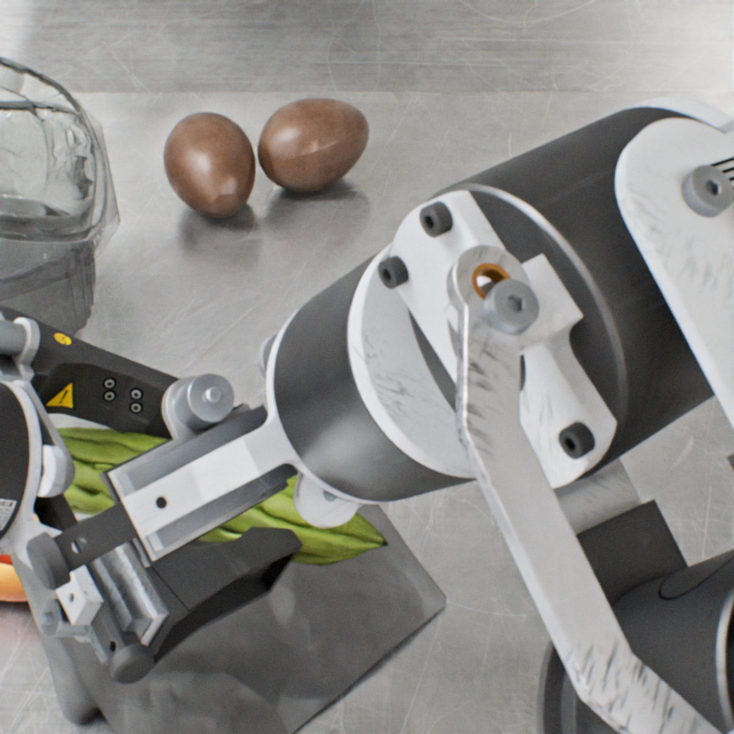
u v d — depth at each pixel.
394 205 0.783
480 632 0.540
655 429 0.205
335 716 0.510
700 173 0.186
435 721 0.508
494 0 0.839
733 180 0.191
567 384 0.192
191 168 0.739
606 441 0.194
